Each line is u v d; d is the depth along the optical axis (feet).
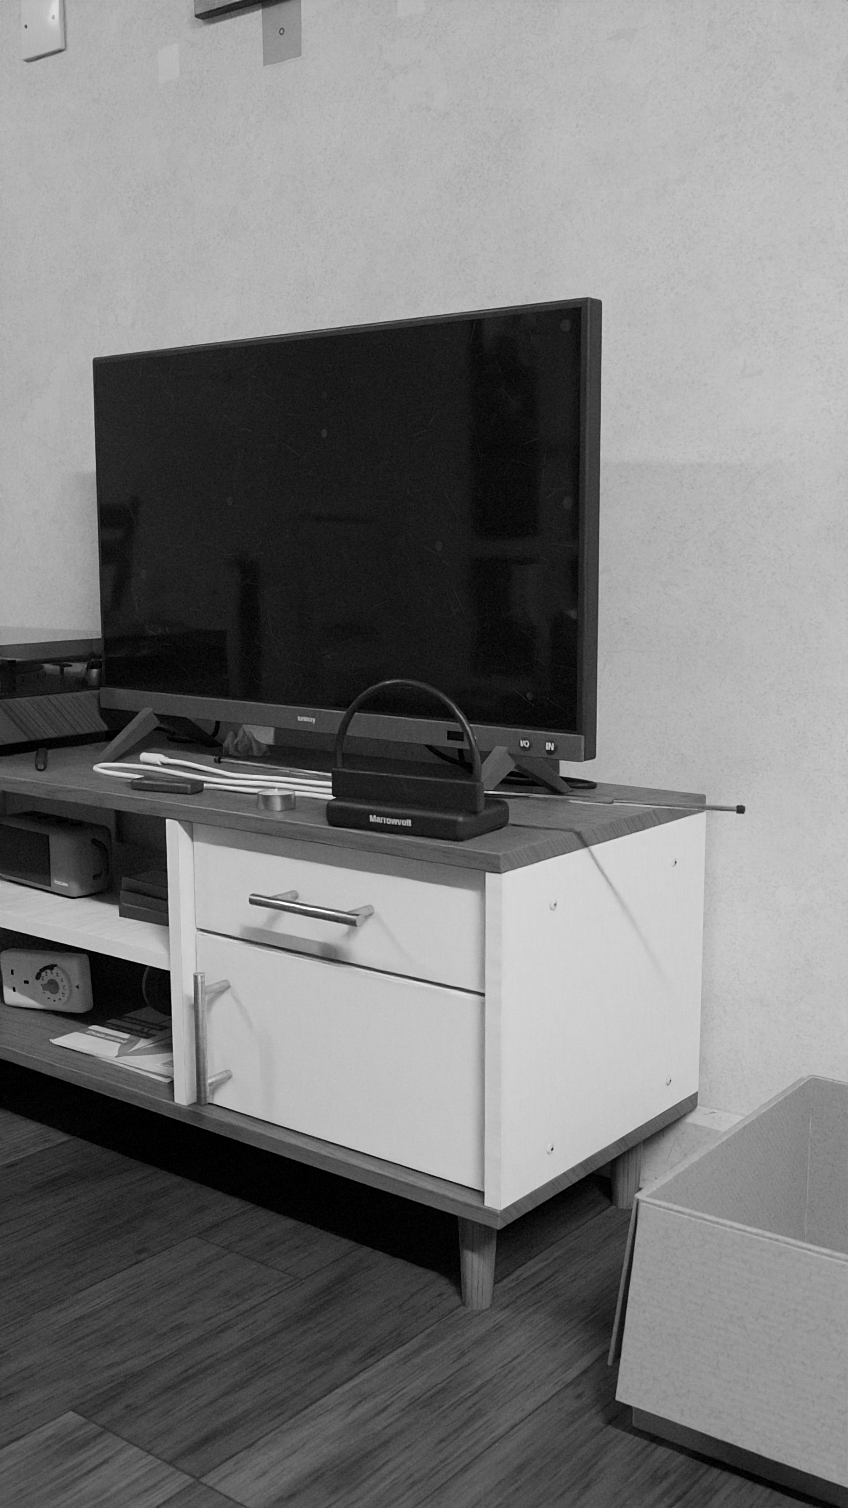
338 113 5.797
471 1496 3.699
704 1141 5.280
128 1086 5.326
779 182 4.746
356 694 5.281
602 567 5.317
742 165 4.815
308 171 5.924
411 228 5.650
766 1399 3.623
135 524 5.941
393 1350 4.374
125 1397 4.128
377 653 5.195
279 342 5.322
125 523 5.980
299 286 6.023
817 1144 4.769
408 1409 4.073
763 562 4.939
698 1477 3.771
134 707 6.063
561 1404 4.095
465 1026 4.415
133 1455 3.864
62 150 6.794
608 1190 5.444
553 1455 3.865
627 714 5.327
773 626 4.944
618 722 5.354
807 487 4.814
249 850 4.884
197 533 5.714
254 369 5.418
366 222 5.777
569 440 4.588
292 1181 5.525
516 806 4.897
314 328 6.001
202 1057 4.944
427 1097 4.540
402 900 4.507
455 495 4.895
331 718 5.361
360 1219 5.217
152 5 6.340
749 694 5.027
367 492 5.138
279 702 5.538
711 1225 3.748
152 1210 5.285
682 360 5.030
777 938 5.071
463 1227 4.568
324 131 5.850
